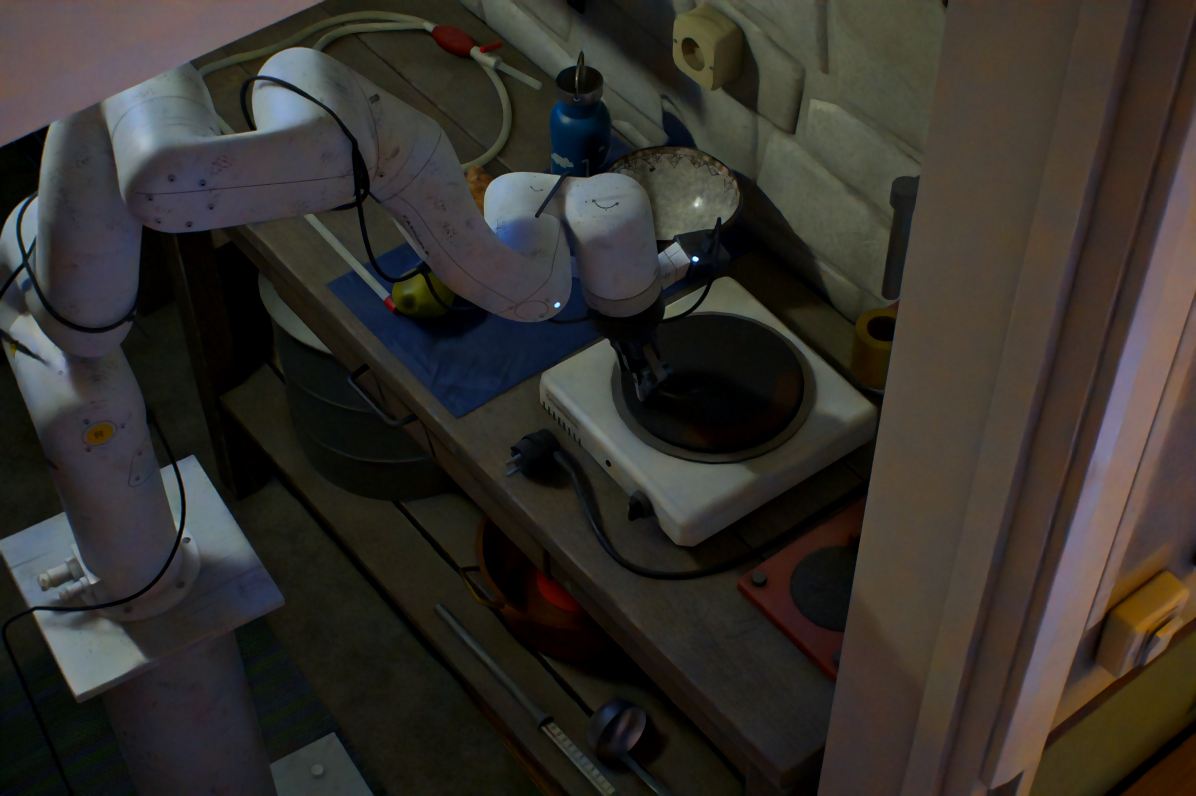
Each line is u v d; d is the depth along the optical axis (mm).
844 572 1823
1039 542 1200
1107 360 1067
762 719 1738
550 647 2477
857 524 1868
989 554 1229
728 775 2390
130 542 1757
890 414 1269
